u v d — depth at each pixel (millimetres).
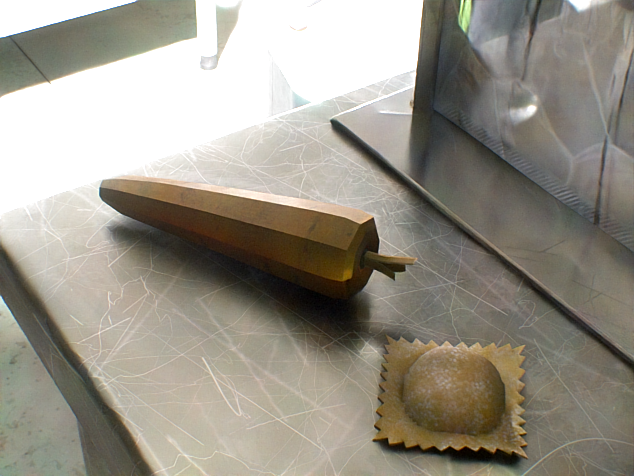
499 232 420
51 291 393
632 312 386
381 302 393
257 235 387
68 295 391
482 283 402
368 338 378
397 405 350
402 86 512
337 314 387
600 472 334
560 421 350
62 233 419
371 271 393
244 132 477
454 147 466
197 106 2063
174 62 2190
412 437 340
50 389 1487
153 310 386
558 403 356
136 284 397
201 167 456
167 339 375
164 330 378
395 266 379
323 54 1722
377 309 390
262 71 2171
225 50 2234
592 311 386
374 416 350
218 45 2249
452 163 456
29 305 396
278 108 1788
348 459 336
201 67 2166
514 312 390
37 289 393
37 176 1873
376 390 359
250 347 373
